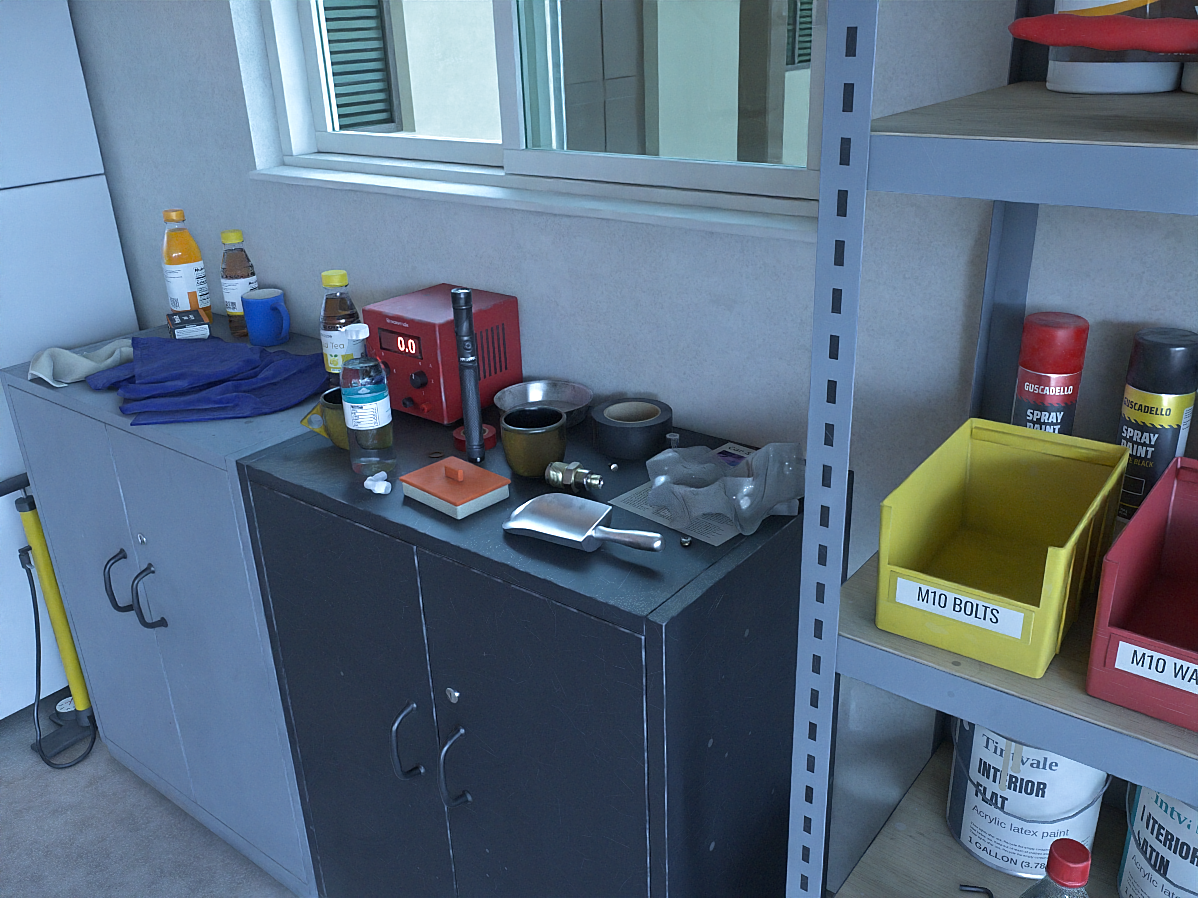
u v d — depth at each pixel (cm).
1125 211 108.2
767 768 136.6
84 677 219.7
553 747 124.9
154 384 171.2
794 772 101.0
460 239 170.5
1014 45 106.0
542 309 164.3
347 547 138.5
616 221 149.5
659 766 114.0
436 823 148.4
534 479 139.5
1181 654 76.9
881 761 152.5
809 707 97.1
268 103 197.3
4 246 214.5
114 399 175.2
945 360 125.7
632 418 152.4
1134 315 111.0
